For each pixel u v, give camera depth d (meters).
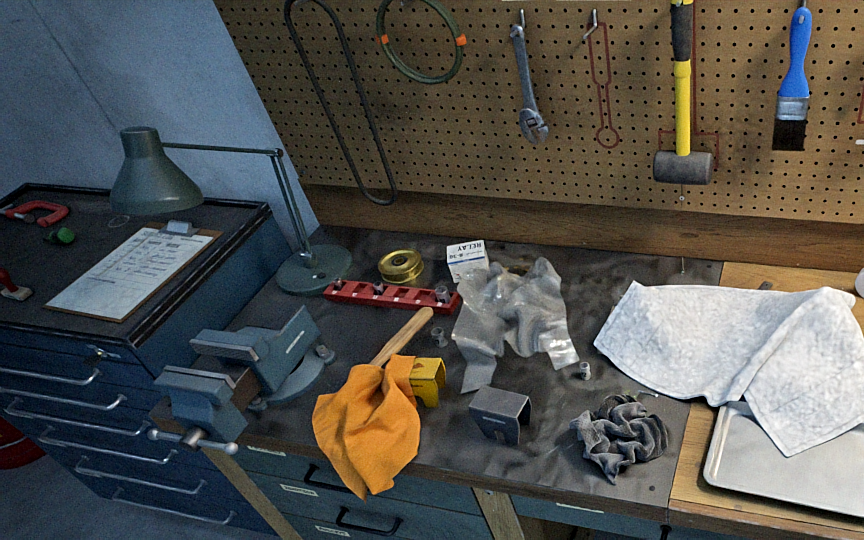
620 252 1.482
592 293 1.396
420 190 1.470
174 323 1.419
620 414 1.108
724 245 1.398
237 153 1.602
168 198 1.104
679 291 1.297
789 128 1.104
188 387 1.091
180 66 1.458
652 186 1.312
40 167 1.824
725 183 1.266
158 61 1.464
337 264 1.513
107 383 1.494
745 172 1.239
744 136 1.189
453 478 1.143
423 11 1.172
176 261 1.496
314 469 1.302
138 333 1.338
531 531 1.342
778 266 1.402
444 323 1.373
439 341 1.311
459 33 1.134
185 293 1.431
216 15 1.344
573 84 1.199
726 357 1.231
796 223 1.316
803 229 1.321
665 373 1.218
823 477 1.042
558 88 1.212
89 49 1.488
